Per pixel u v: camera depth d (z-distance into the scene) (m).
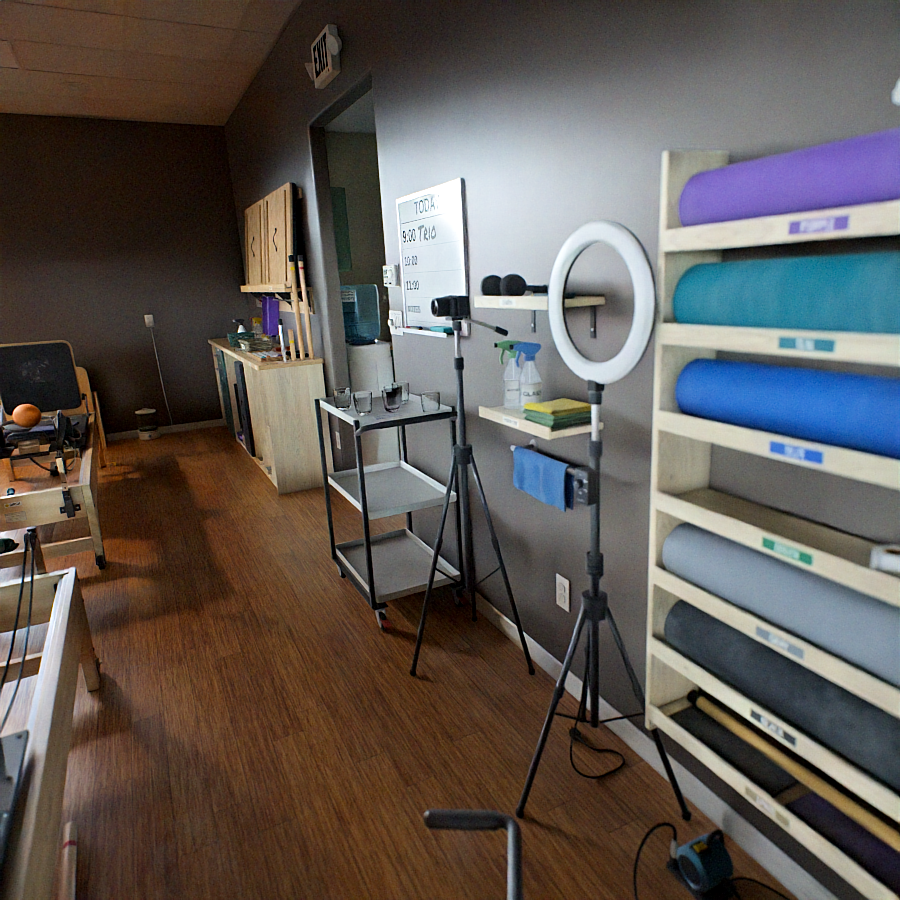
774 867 1.543
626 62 1.560
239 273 6.594
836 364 1.216
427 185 2.602
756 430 1.284
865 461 1.022
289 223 4.273
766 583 1.245
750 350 1.174
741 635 1.364
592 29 1.644
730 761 1.430
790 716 1.240
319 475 4.592
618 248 1.393
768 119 1.261
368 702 2.240
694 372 1.359
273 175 4.844
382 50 2.775
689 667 1.451
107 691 2.395
